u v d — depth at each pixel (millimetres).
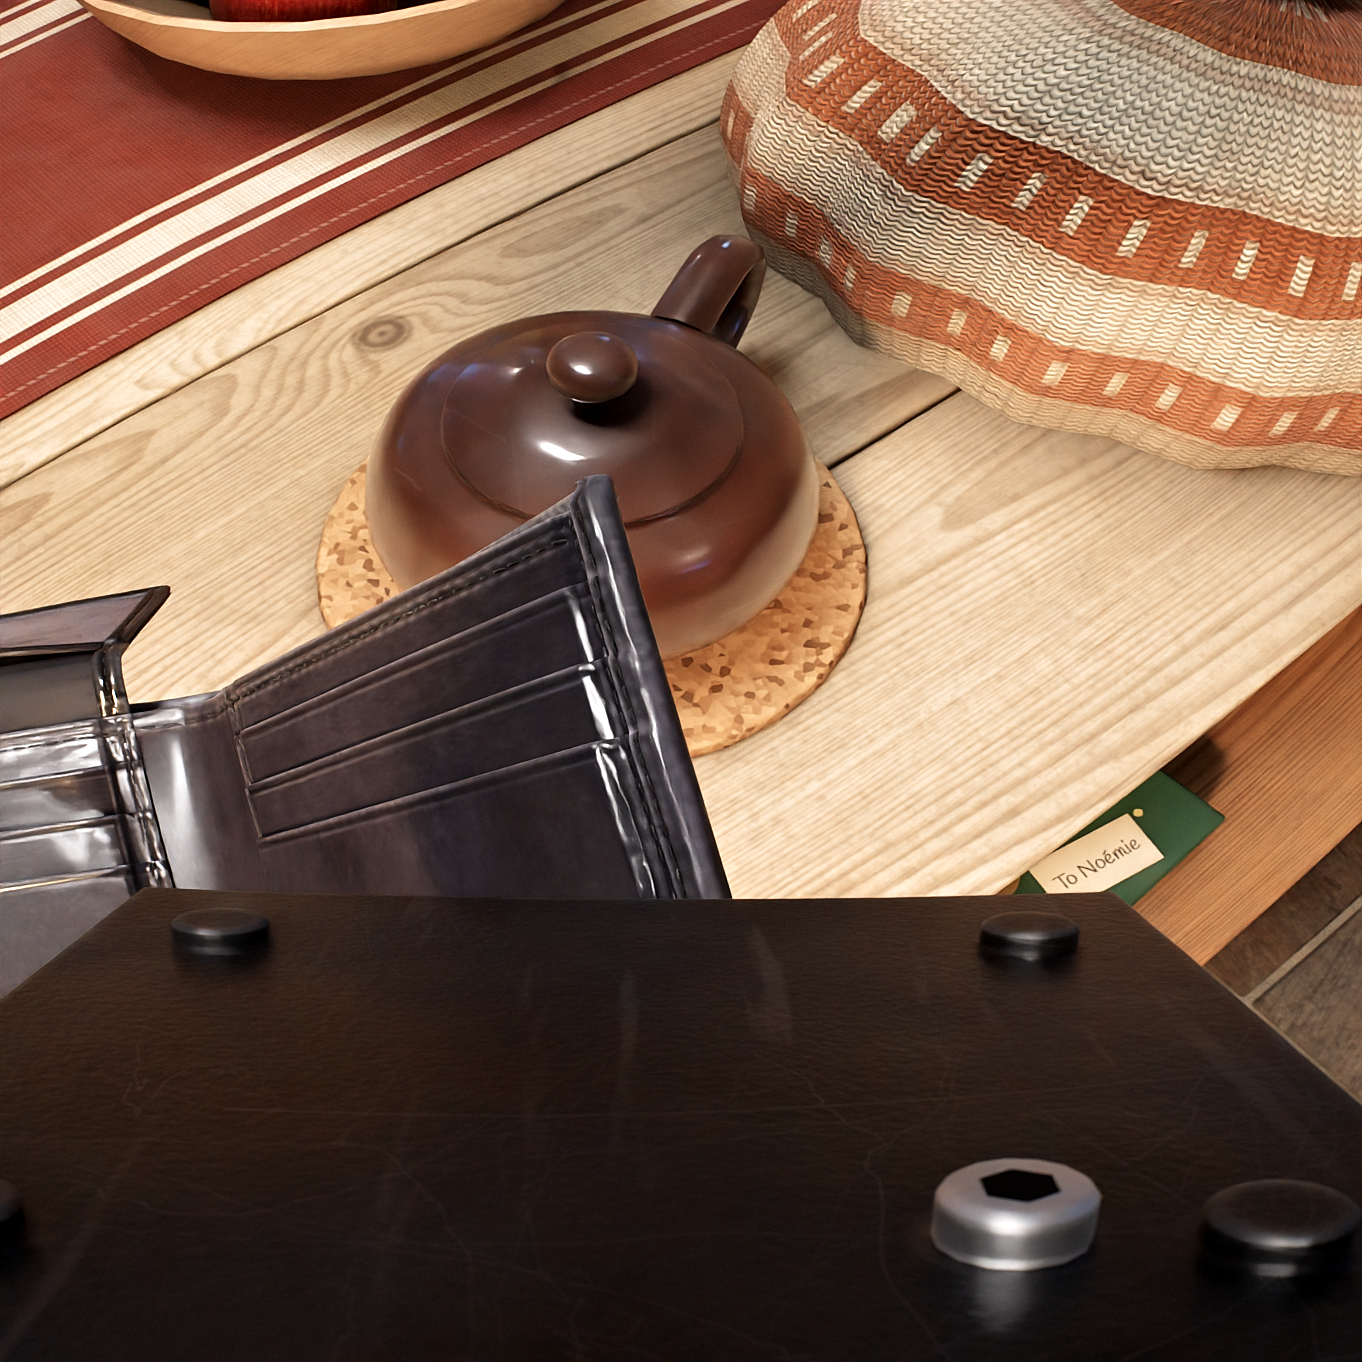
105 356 536
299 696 182
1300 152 395
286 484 516
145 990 81
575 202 576
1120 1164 58
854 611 491
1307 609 506
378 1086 68
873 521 516
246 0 537
